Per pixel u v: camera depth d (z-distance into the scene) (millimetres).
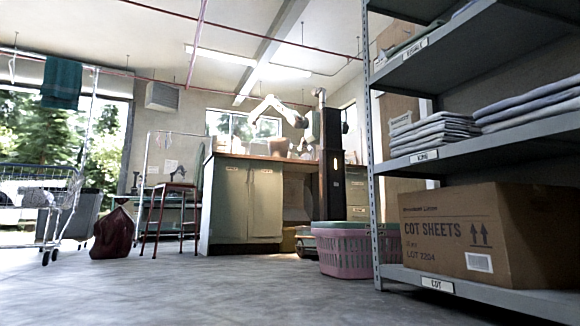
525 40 1255
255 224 2956
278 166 3162
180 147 6773
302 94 7503
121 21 4992
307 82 6881
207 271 1869
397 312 1025
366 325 882
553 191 1048
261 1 4468
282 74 6531
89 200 3810
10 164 2290
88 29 5228
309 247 2534
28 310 1098
